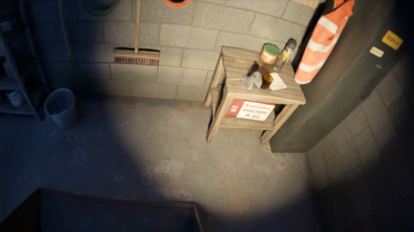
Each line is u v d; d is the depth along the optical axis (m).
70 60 1.422
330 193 1.639
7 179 1.216
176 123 1.921
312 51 1.194
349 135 1.510
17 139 1.432
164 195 1.554
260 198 1.697
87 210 1.304
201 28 1.440
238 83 1.374
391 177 1.040
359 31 0.959
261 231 1.538
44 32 1.236
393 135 1.071
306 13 1.331
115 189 1.486
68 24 1.241
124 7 1.230
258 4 1.289
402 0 0.637
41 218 1.147
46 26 1.199
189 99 2.076
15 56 1.319
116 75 1.734
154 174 1.627
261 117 1.751
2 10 0.930
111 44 1.466
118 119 1.812
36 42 1.287
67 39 1.271
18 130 1.478
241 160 1.858
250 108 1.653
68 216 1.233
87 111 1.779
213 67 1.758
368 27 0.885
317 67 1.299
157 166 1.668
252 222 1.569
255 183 1.764
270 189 1.759
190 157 1.774
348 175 1.465
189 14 1.338
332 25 1.041
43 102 1.704
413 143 0.894
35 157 1.414
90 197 1.360
